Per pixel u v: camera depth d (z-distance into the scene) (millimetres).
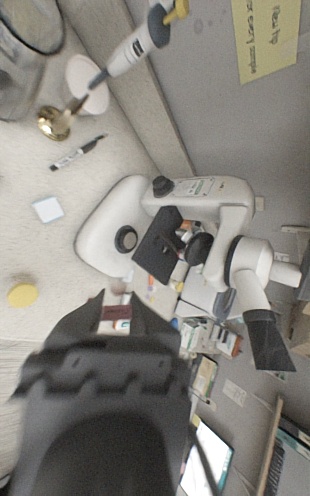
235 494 1361
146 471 59
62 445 66
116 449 61
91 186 438
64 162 370
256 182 494
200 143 465
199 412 1710
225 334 1494
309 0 219
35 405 69
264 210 576
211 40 288
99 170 446
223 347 1569
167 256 387
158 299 764
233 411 1587
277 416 1269
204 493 1382
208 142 452
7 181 317
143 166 555
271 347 173
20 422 1315
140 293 663
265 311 193
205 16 269
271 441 1229
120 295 176
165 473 63
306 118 321
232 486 1388
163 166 581
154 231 337
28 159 334
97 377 78
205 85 347
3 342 1137
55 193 380
